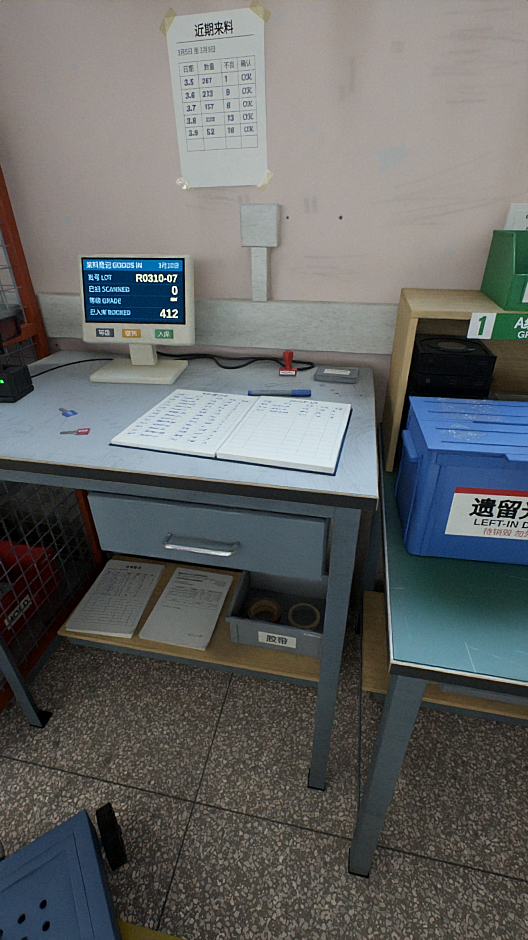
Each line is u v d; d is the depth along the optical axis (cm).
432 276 103.1
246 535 70.2
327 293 109.5
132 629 130.5
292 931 89.2
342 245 103.4
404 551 72.4
